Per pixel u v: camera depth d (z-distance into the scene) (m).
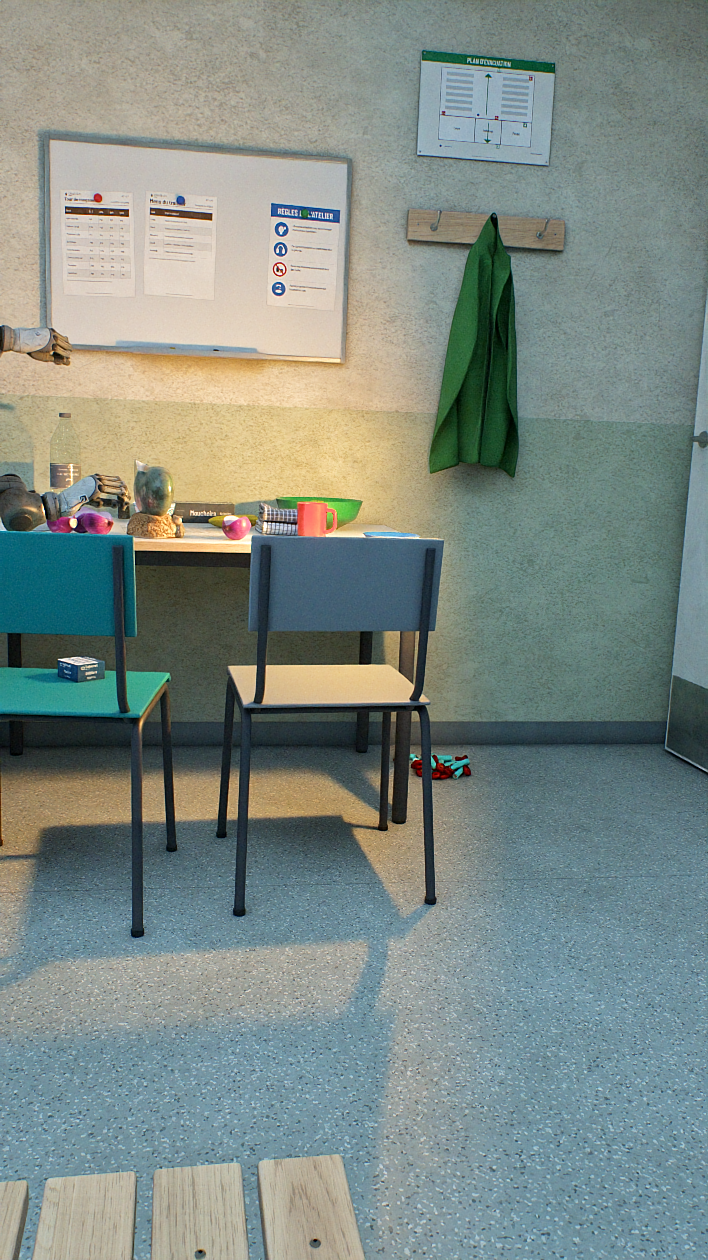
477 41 3.100
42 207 3.003
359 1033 1.732
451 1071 1.636
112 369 3.110
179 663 3.294
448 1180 1.390
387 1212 1.327
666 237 3.286
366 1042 1.707
